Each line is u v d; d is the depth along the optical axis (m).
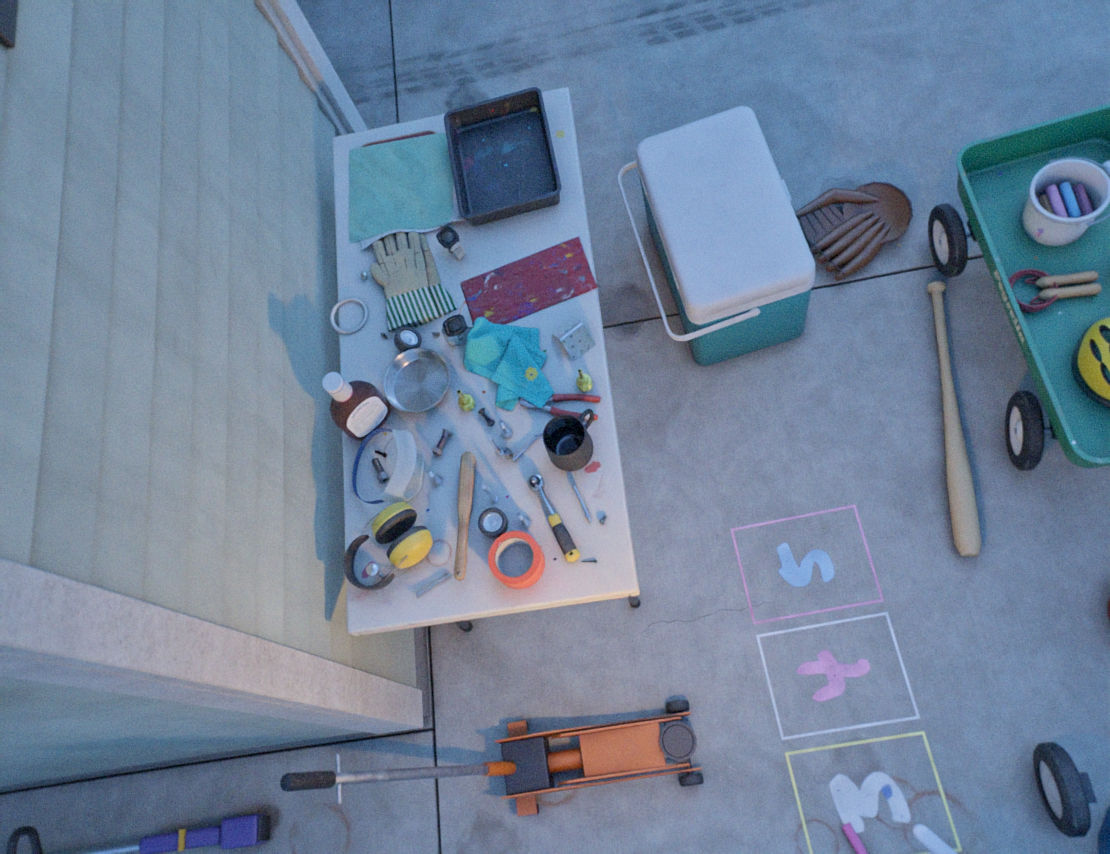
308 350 2.200
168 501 1.512
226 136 1.946
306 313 2.229
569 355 2.101
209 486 1.643
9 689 1.445
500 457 2.050
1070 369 2.386
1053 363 2.399
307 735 2.509
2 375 1.202
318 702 1.905
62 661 1.235
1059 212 2.439
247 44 2.149
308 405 2.146
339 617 2.115
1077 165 2.436
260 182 2.095
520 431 2.061
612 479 1.985
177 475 1.546
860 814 2.357
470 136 2.347
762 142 2.608
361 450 2.107
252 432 1.830
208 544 1.608
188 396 1.616
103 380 1.389
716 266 2.508
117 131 1.546
